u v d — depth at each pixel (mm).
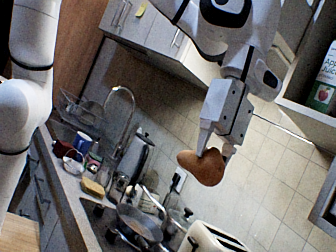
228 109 580
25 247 908
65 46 2651
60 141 1289
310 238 960
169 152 1616
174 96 1727
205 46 701
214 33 634
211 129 574
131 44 1769
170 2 738
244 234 1140
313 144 1039
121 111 2155
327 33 895
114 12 1985
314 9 864
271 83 593
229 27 609
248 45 595
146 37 1545
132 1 1813
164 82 1846
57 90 2716
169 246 1108
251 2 611
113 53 2584
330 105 808
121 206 1104
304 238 974
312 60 891
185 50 1262
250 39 599
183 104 1644
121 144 1851
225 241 862
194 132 1513
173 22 753
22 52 724
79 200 1042
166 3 735
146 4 1654
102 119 1970
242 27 606
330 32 902
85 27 2699
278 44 874
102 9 2737
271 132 1179
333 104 815
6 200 782
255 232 1109
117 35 1837
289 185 1062
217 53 711
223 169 591
